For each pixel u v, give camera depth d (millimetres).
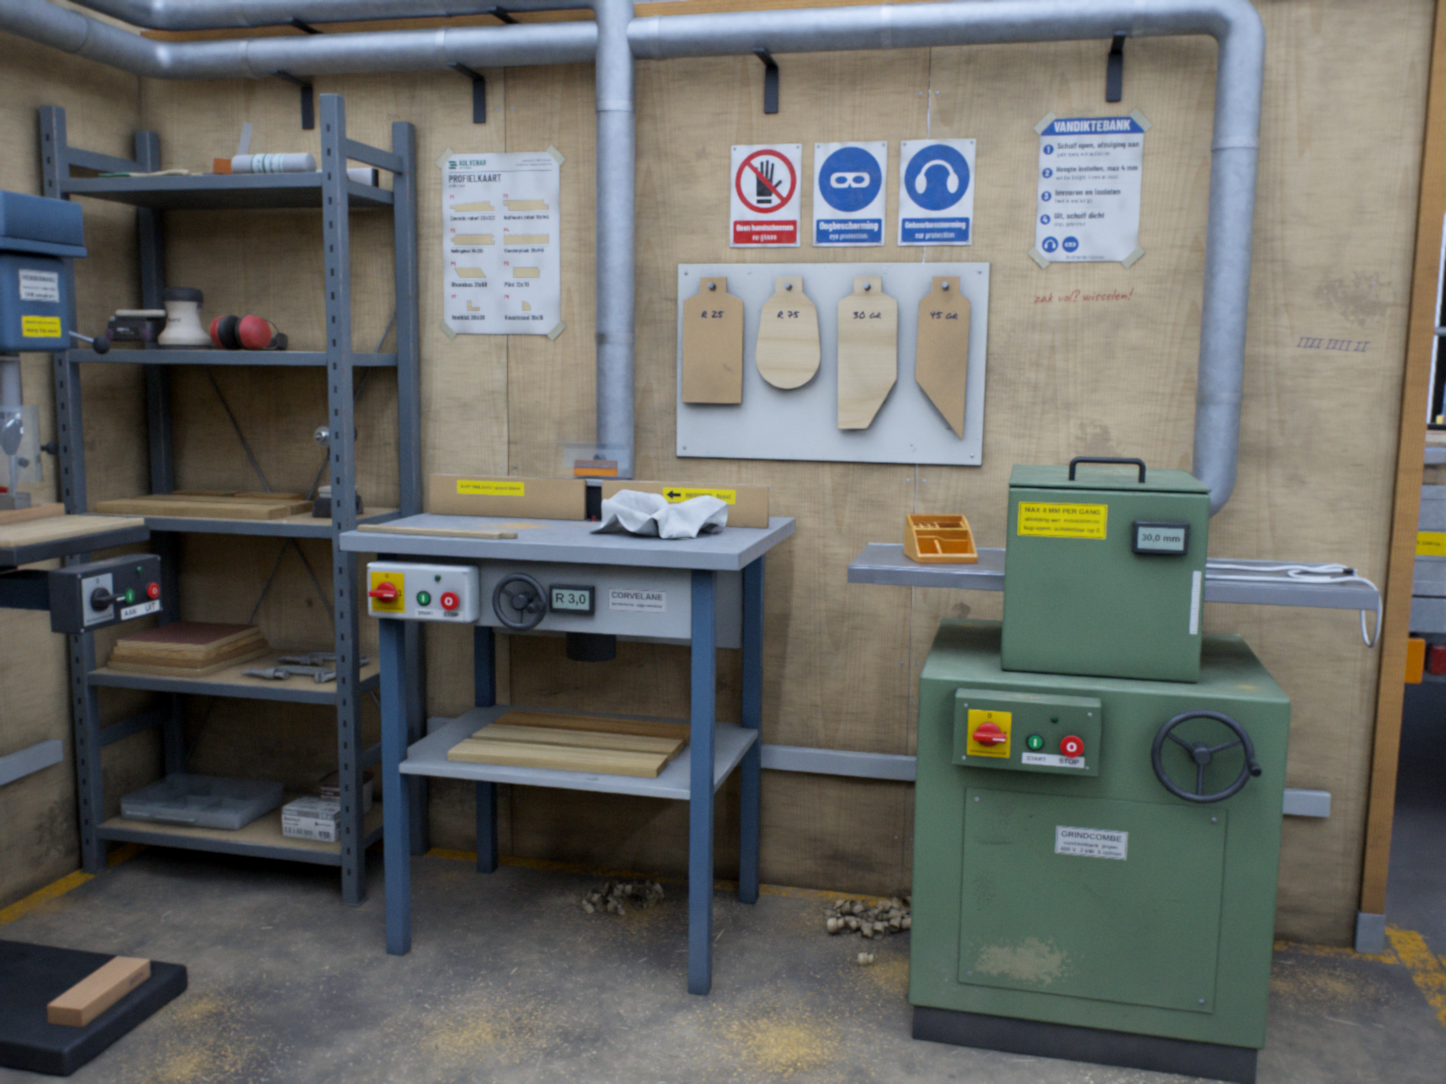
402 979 2627
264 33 3130
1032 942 2325
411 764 2667
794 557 3006
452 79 3053
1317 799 2768
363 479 3245
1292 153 2645
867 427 2889
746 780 2979
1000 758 2232
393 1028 2434
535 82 3006
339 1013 2488
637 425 3055
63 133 2926
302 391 3254
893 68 2811
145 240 3242
